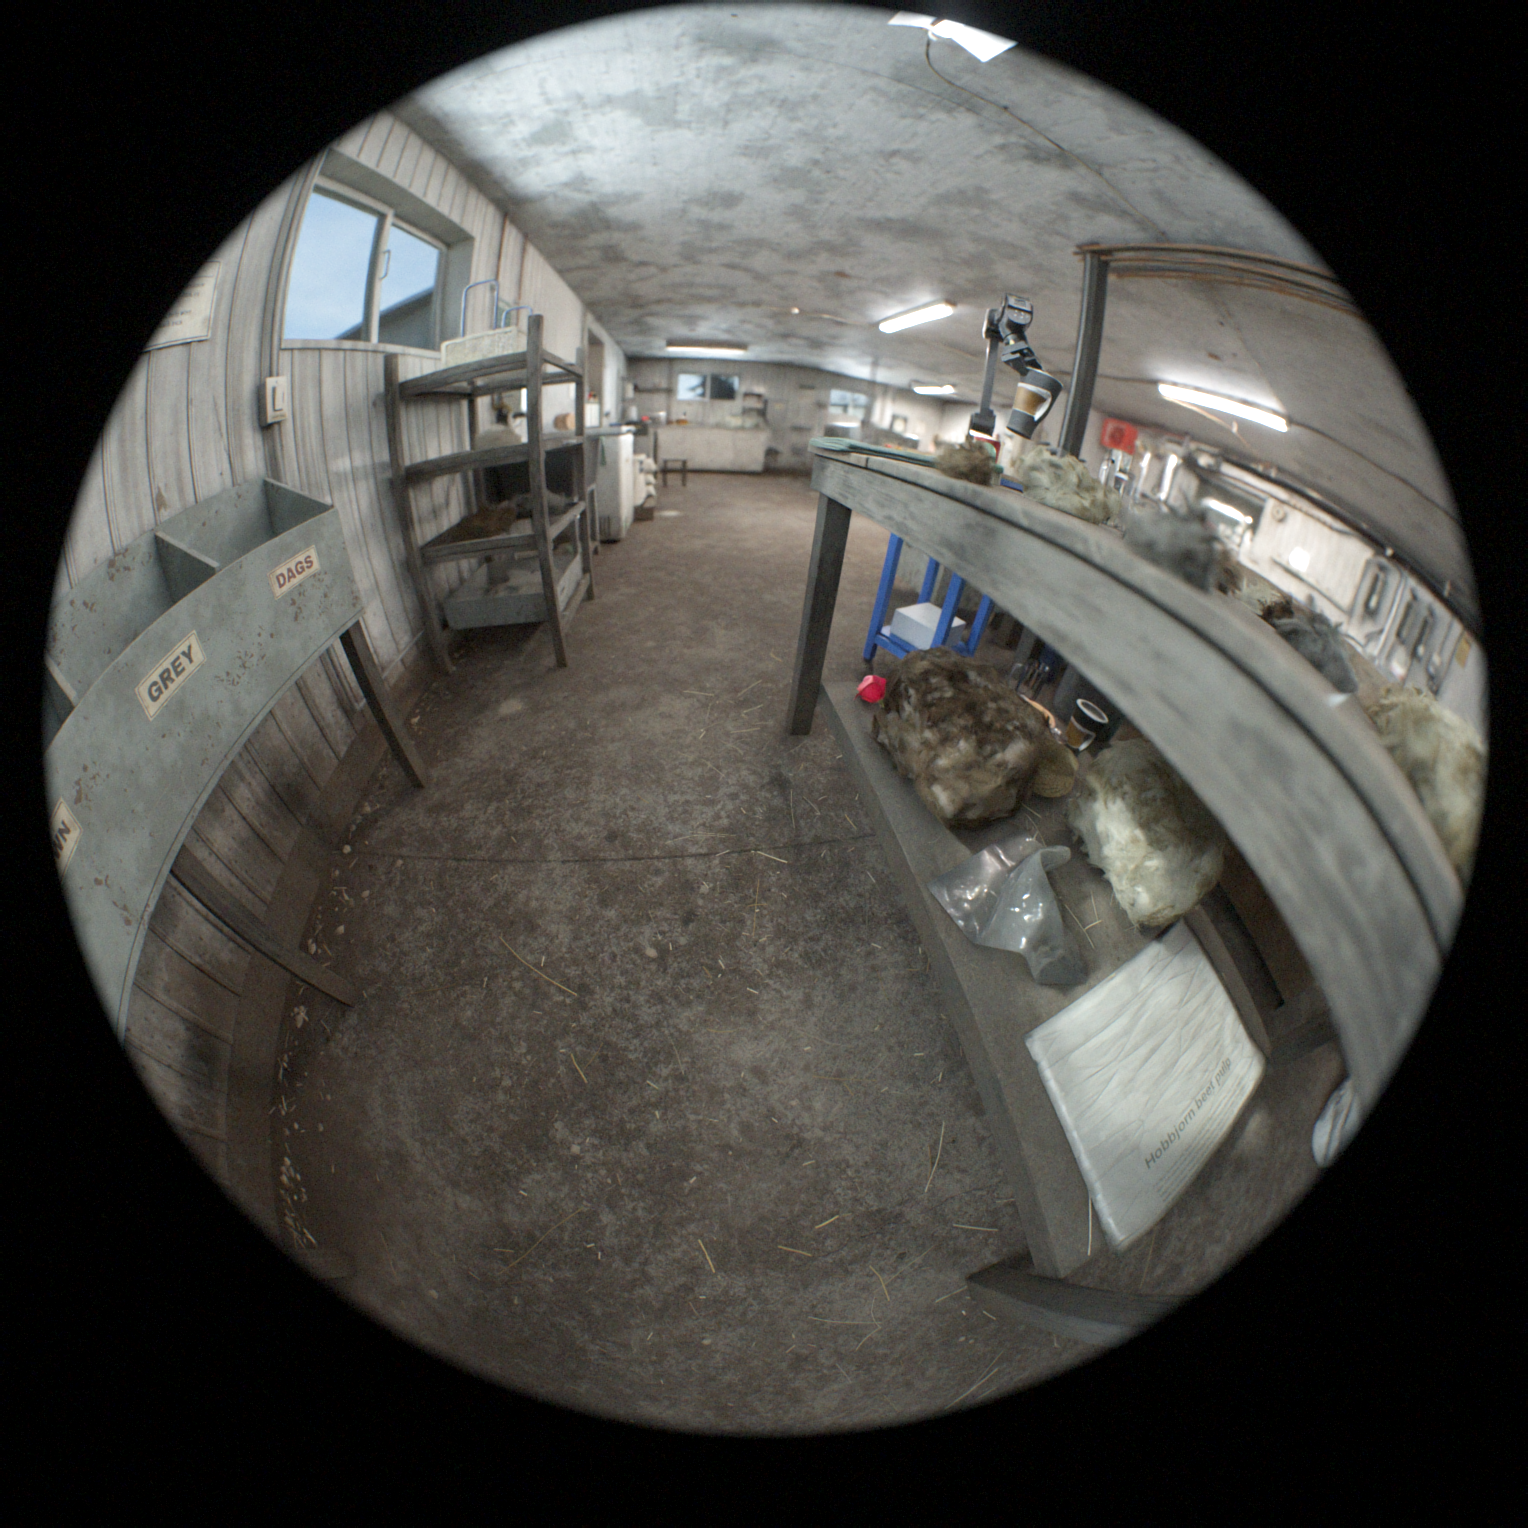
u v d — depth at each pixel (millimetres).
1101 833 676
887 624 2027
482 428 1478
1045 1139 310
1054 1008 484
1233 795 148
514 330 793
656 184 811
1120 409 2839
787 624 1902
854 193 865
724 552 2731
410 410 890
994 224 820
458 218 516
